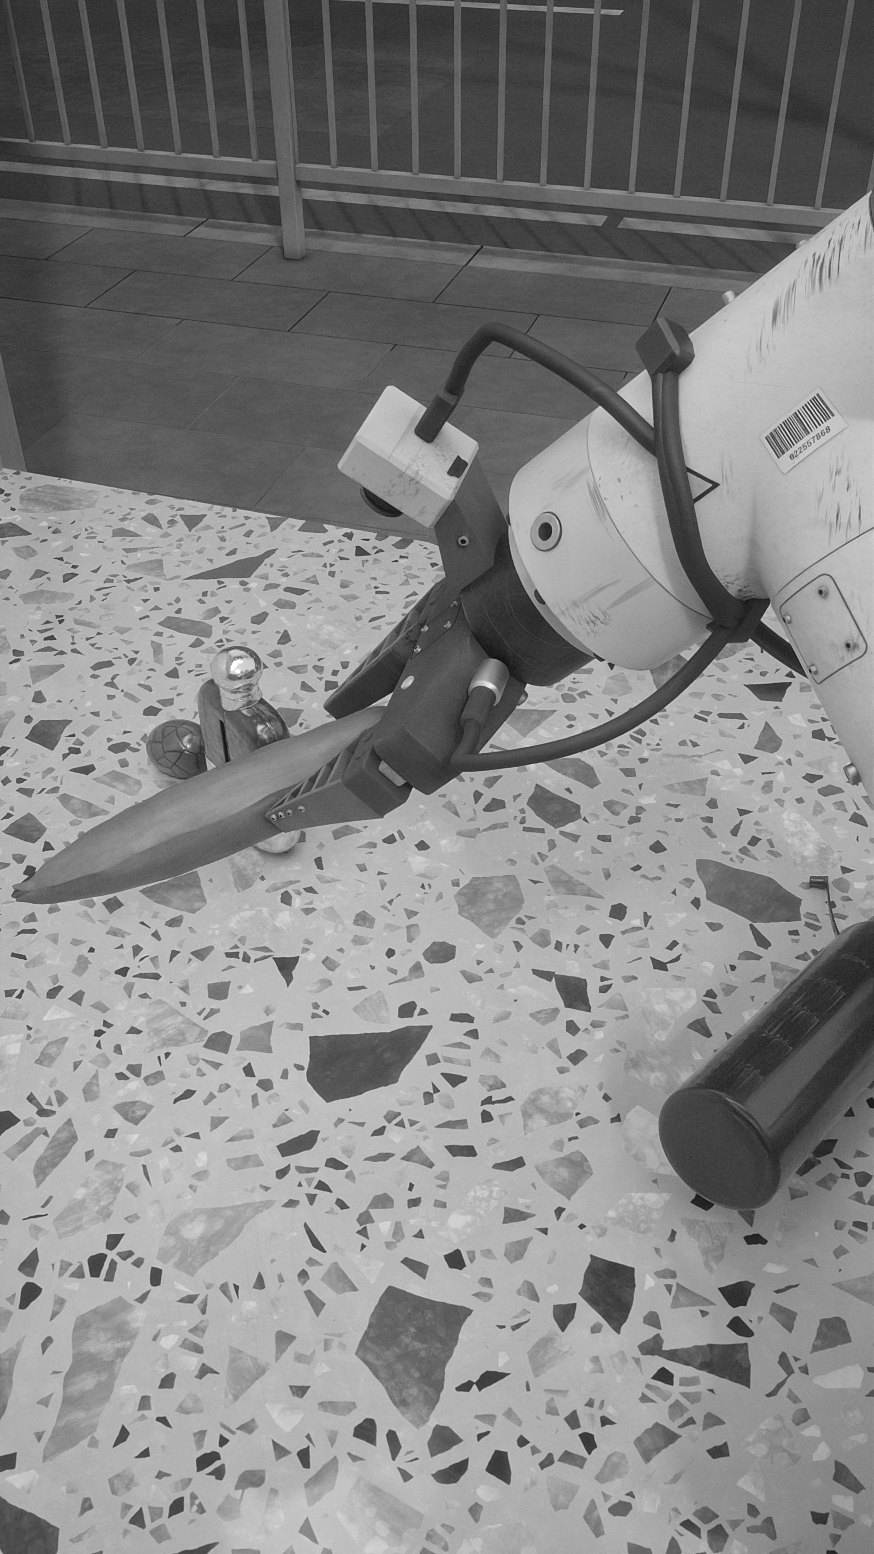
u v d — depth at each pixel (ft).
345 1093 2.527
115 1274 2.249
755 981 2.728
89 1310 2.200
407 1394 2.088
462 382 1.363
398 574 3.950
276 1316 2.189
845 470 1.133
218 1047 2.613
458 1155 2.420
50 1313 2.197
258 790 1.715
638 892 2.927
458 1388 2.095
